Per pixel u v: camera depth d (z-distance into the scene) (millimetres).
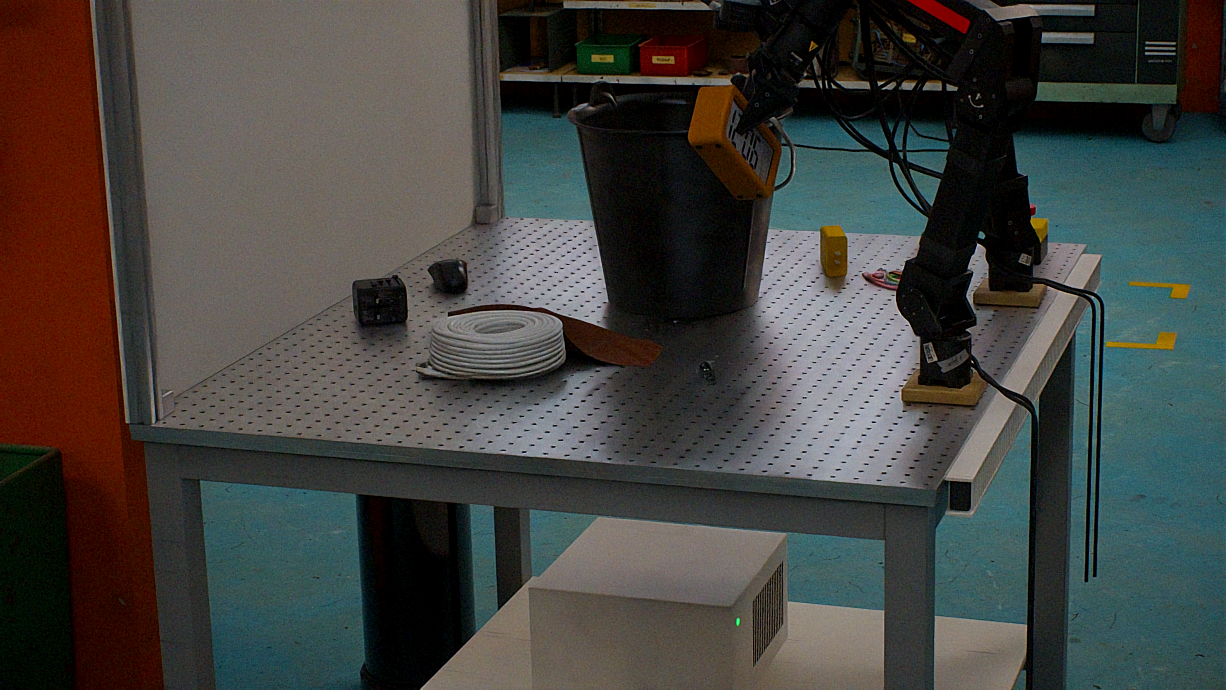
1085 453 5323
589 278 3459
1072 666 4185
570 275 3480
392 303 3237
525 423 2787
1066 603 3706
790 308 3264
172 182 2889
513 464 2676
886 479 2558
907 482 2546
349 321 3259
